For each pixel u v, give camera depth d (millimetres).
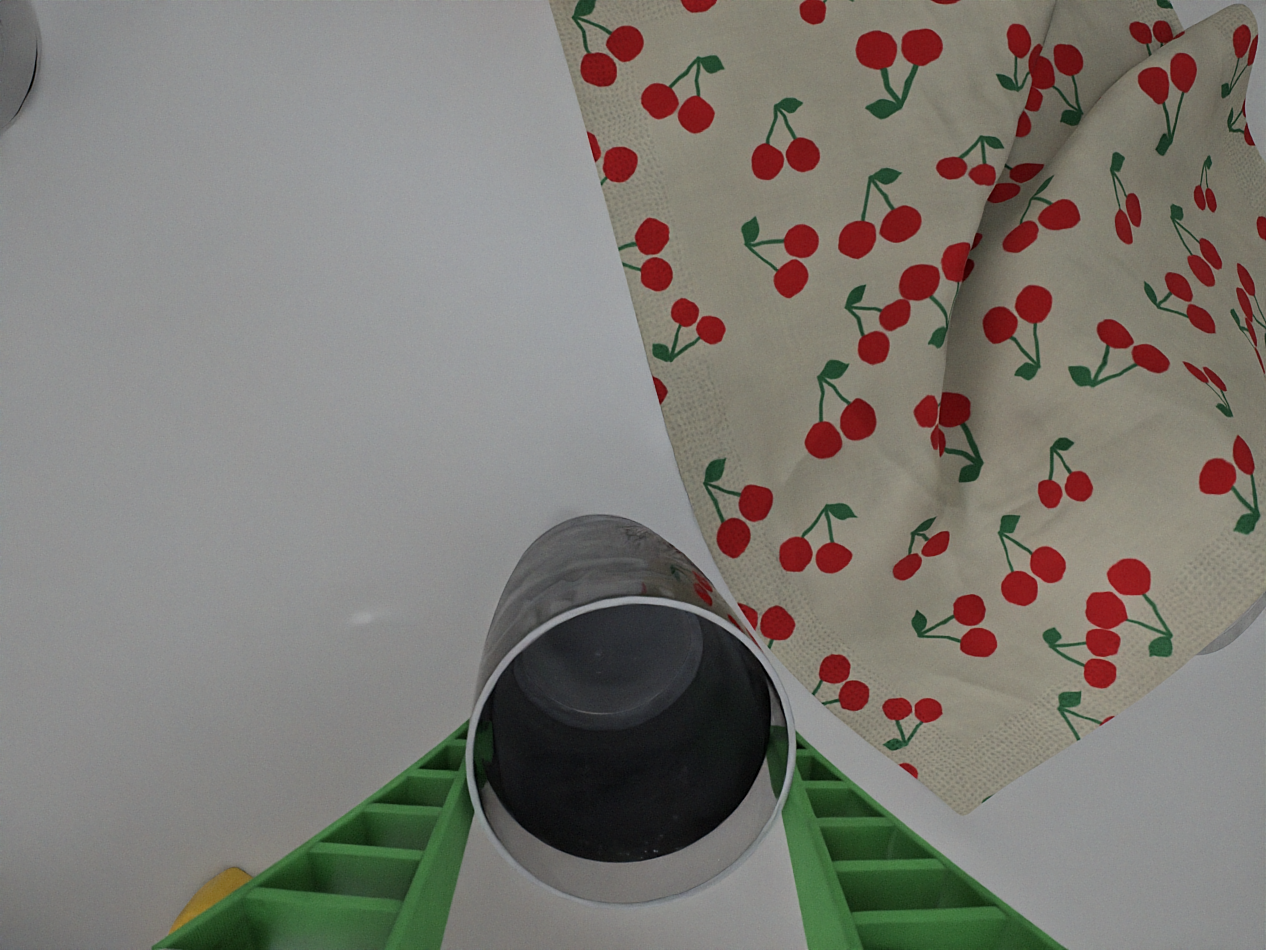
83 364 248
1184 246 264
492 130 260
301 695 263
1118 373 225
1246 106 294
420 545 265
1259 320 277
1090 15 282
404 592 265
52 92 241
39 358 246
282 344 256
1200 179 278
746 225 271
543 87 261
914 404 245
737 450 274
